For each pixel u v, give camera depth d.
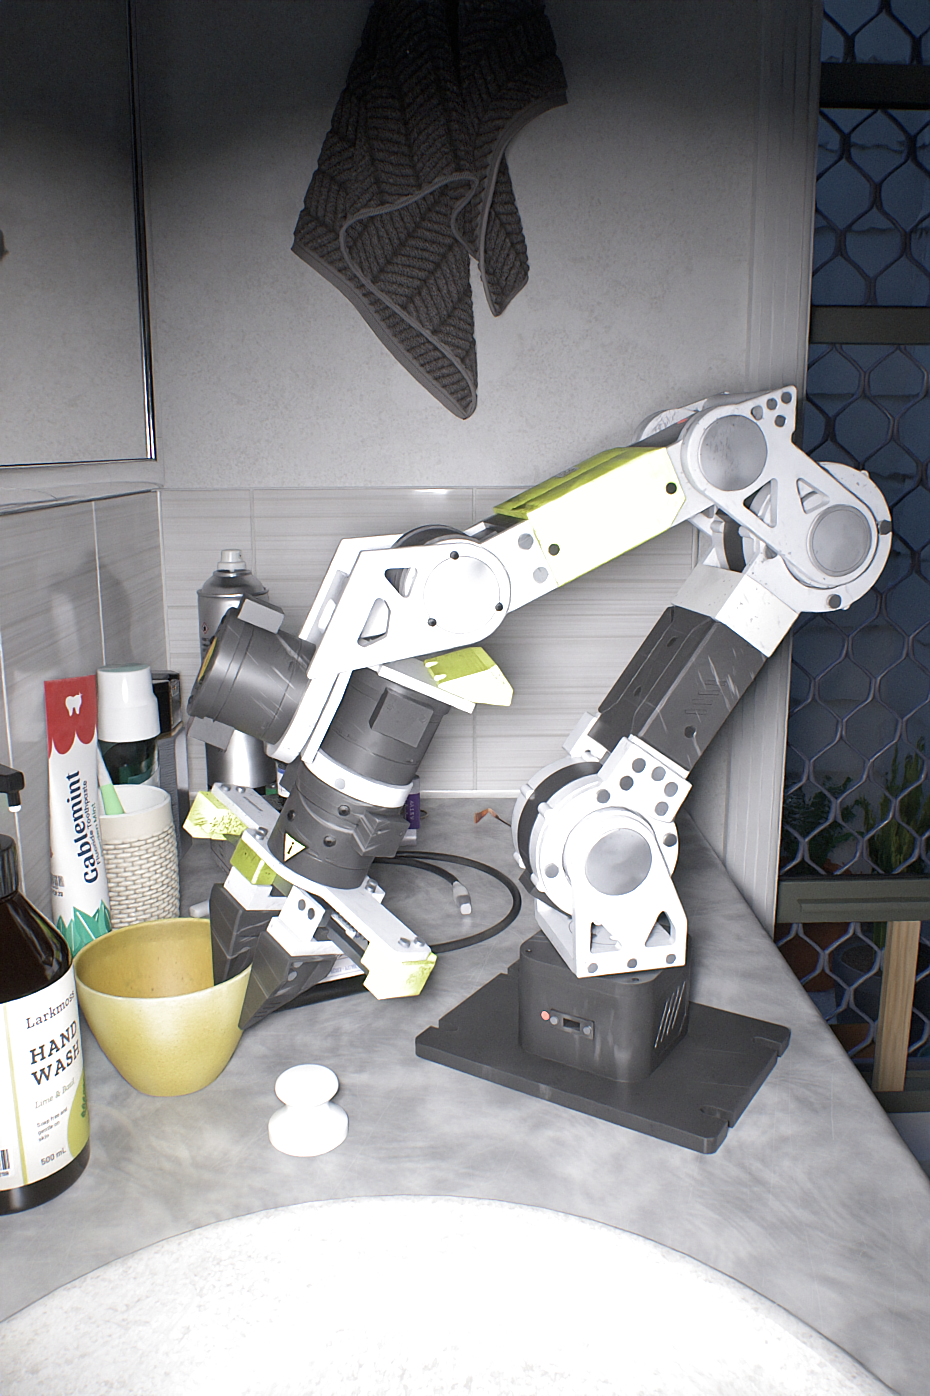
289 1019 0.676
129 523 0.945
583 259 1.010
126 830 0.723
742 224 1.006
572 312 1.020
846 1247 0.477
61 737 0.665
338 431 1.040
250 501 1.045
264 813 0.615
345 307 1.016
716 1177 0.526
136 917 0.738
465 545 0.520
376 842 0.552
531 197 0.998
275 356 1.025
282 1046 0.646
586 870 0.569
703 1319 0.421
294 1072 0.559
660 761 0.580
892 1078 1.305
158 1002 0.554
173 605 1.063
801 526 0.558
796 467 0.551
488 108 0.874
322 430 1.040
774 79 0.964
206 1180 0.525
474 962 0.751
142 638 0.984
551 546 0.537
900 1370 0.411
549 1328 0.442
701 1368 0.418
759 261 0.996
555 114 0.983
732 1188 0.518
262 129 0.982
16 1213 0.500
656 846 0.577
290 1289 0.435
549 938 0.629
